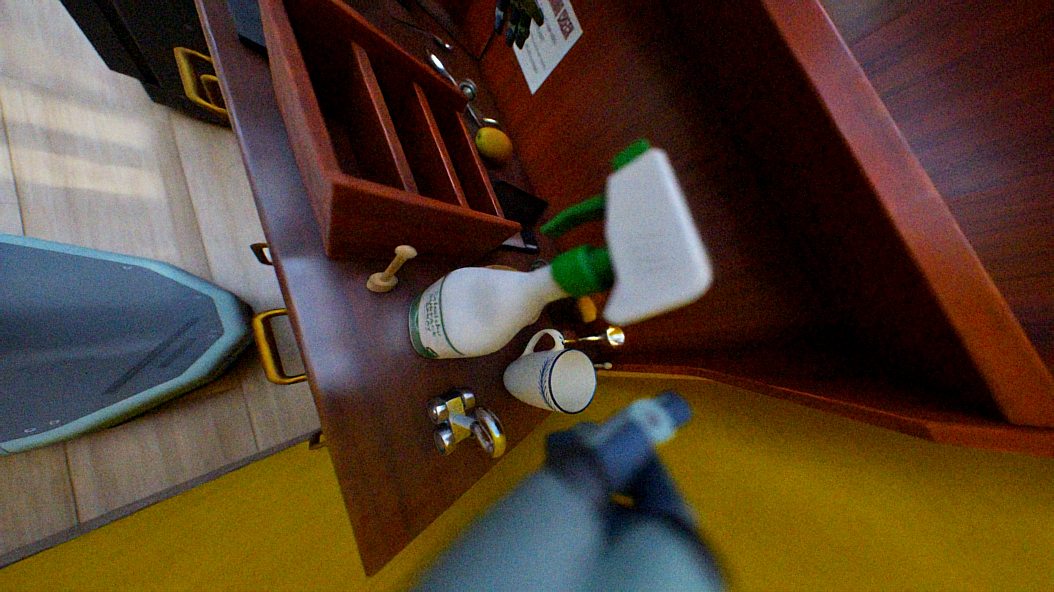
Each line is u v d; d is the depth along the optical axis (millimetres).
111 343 373
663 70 315
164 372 398
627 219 76
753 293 299
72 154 517
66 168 506
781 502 166
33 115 500
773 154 209
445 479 187
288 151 189
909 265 128
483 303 127
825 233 189
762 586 126
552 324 382
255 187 166
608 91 367
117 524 369
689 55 289
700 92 294
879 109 122
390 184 170
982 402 124
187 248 588
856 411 156
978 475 154
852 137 129
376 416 169
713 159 299
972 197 193
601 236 426
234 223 666
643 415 62
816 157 158
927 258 121
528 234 409
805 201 195
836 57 127
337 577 189
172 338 415
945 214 116
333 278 181
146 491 446
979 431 119
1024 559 113
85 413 341
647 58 324
